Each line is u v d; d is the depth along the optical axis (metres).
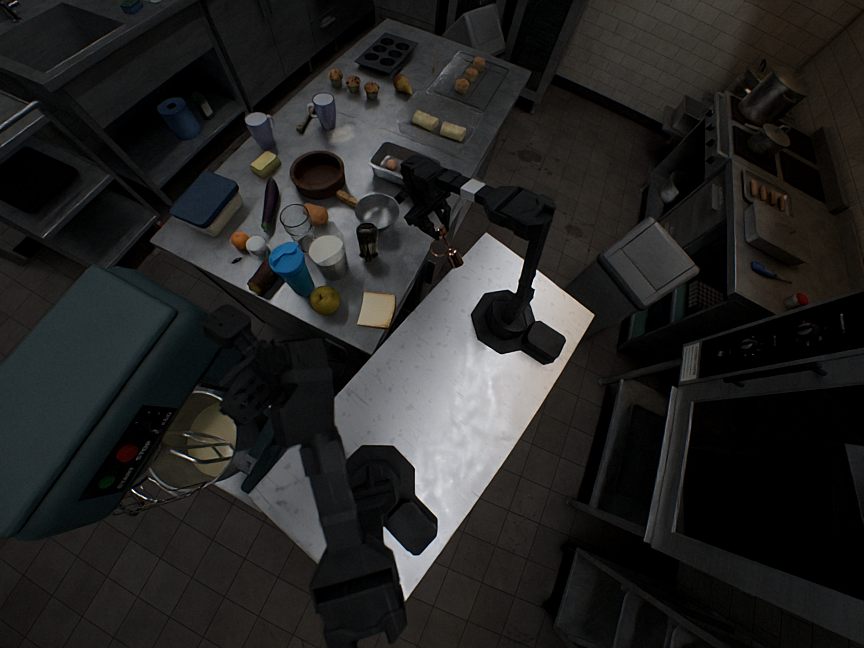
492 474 0.780
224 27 1.675
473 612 1.386
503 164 2.418
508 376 0.874
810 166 1.558
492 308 0.858
